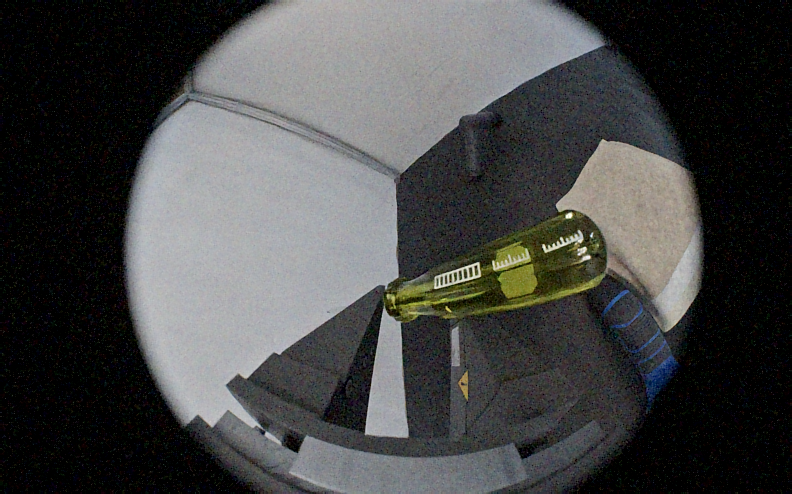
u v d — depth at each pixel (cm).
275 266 24.1
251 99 18.7
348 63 20.4
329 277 31.7
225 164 18.0
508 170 26.2
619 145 8.6
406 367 34.6
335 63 19.5
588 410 7.2
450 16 10.6
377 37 15.5
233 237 18.7
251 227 21.9
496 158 28.6
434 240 37.8
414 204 47.1
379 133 41.7
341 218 38.1
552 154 19.3
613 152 9.8
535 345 17.1
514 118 25.6
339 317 6.3
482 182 30.5
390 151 48.6
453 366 7.6
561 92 15.8
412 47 18.5
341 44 15.4
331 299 30.6
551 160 19.5
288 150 31.1
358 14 9.3
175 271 8.6
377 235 44.9
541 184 20.9
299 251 28.3
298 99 25.3
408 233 46.1
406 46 18.2
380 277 41.1
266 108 23.5
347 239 38.4
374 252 42.9
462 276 5.9
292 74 18.2
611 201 10.0
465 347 6.6
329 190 37.7
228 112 16.6
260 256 22.2
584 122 13.6
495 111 29.8
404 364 35.4
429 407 26.2
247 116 21.5
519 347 5.1
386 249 46.5
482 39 14.8
